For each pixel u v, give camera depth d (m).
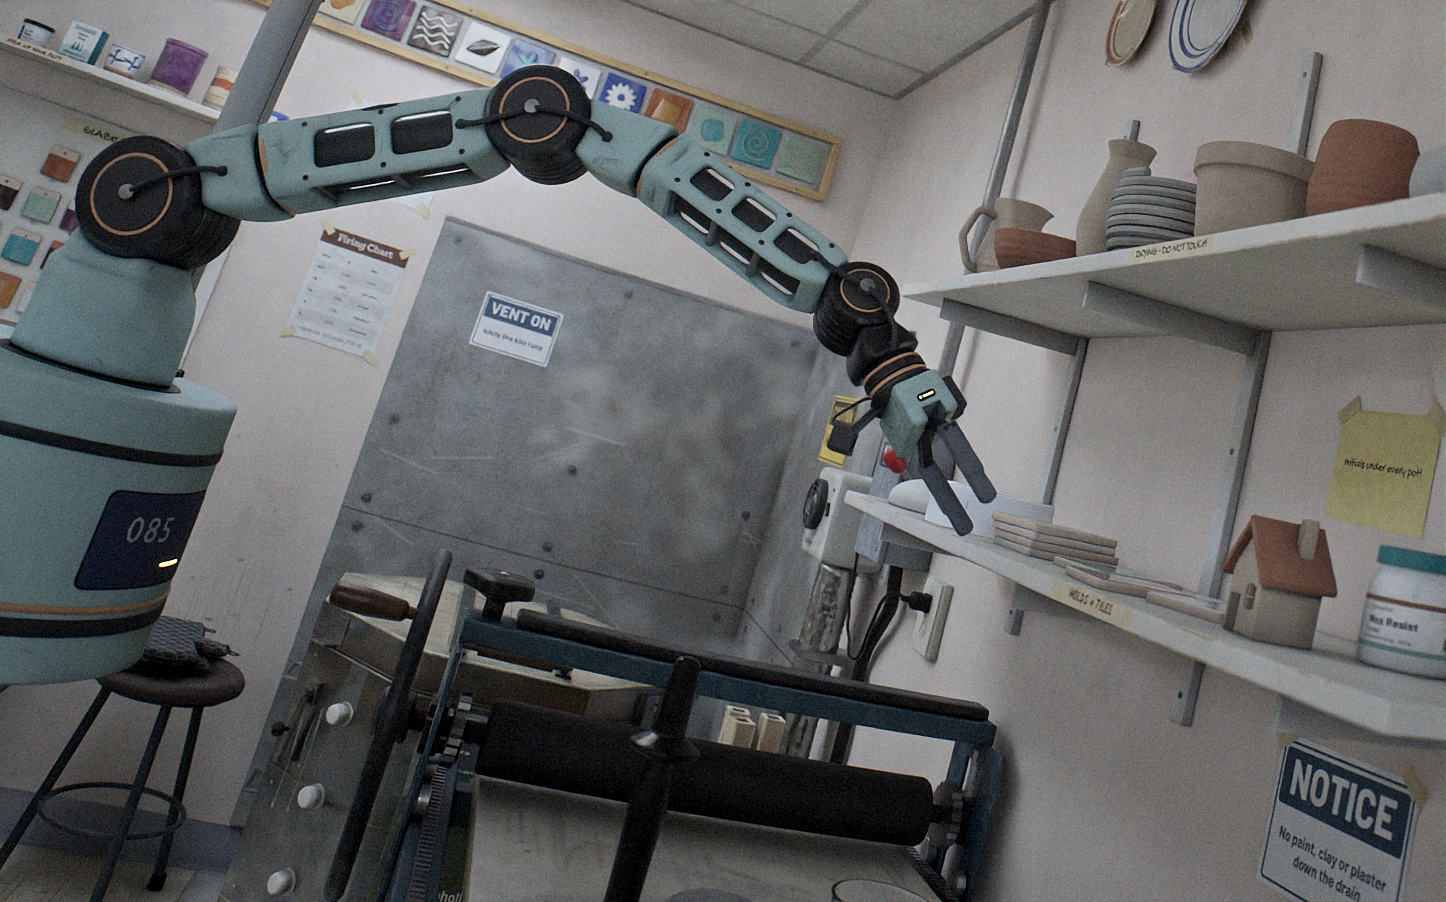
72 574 0.926
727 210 1.191
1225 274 1.117
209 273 2.661
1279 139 1.529
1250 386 1.351
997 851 1.453
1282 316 1.260
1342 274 1.010
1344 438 1.187
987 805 1.460
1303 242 0.934
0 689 0.995
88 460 0.942
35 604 0.900
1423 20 1.342
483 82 3.050
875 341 1.153
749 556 3.029
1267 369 1.359
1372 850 0.924
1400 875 0.887
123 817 2.036
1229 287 1.172
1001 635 1.687
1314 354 1.290
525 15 3.164
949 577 1.933
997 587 1.760
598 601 2.844
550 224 3.057
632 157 1.197
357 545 2.646
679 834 1.322
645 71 3.240
